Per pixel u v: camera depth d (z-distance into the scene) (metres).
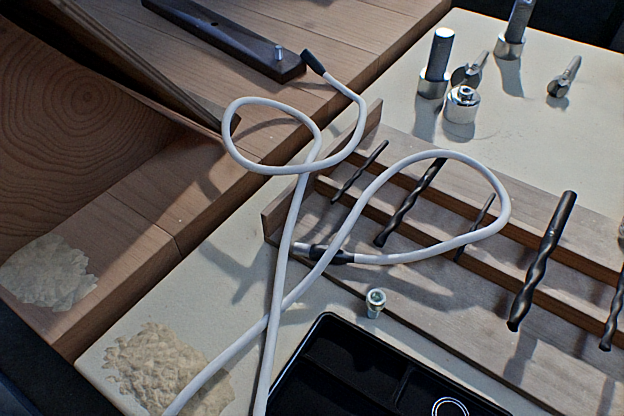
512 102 0.452
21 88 0.259
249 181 0.368
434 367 0.274
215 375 0.270
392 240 0.328
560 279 0.305
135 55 0.264
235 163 0.365
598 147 0.406
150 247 0.310
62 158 0.301
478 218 0.316
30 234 0.307
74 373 1.091
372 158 0.356
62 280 0.290
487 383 0.267
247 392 0.264
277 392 0.262
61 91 0.279
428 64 0.438
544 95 0.459
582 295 0.297
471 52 0.515
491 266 0.294
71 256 0.304
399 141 0.401
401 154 0.389
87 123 0.305
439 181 0.367
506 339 0.277
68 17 0.224
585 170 0.387
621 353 0.271
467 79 0.450
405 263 0.315
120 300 0.299
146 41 0.495
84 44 0.292
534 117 0.435
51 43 0.413
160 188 0.347
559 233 0.301
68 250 0.307
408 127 0.426
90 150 0.317
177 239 0.321
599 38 2.125
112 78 0.419
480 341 0.276
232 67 0.460
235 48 0.460
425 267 0.312
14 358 1.116
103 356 0.279
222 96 0.426
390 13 0.537
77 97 0.290
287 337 0.287
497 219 0.312
